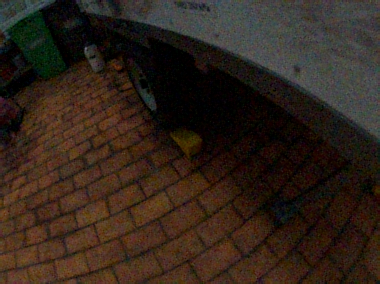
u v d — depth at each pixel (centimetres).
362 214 30.0
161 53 49.3
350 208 34.2
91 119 130.4
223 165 75.0
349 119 8.0
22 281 50.5
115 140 107.8
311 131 66.6
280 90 15.1
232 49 19.5
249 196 60.1
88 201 81.1
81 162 102.0
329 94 9.3
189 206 66.6
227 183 68.1
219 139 86.1
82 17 196.3
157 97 73.0
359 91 6.6
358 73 6.3
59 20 185.1
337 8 5.9
